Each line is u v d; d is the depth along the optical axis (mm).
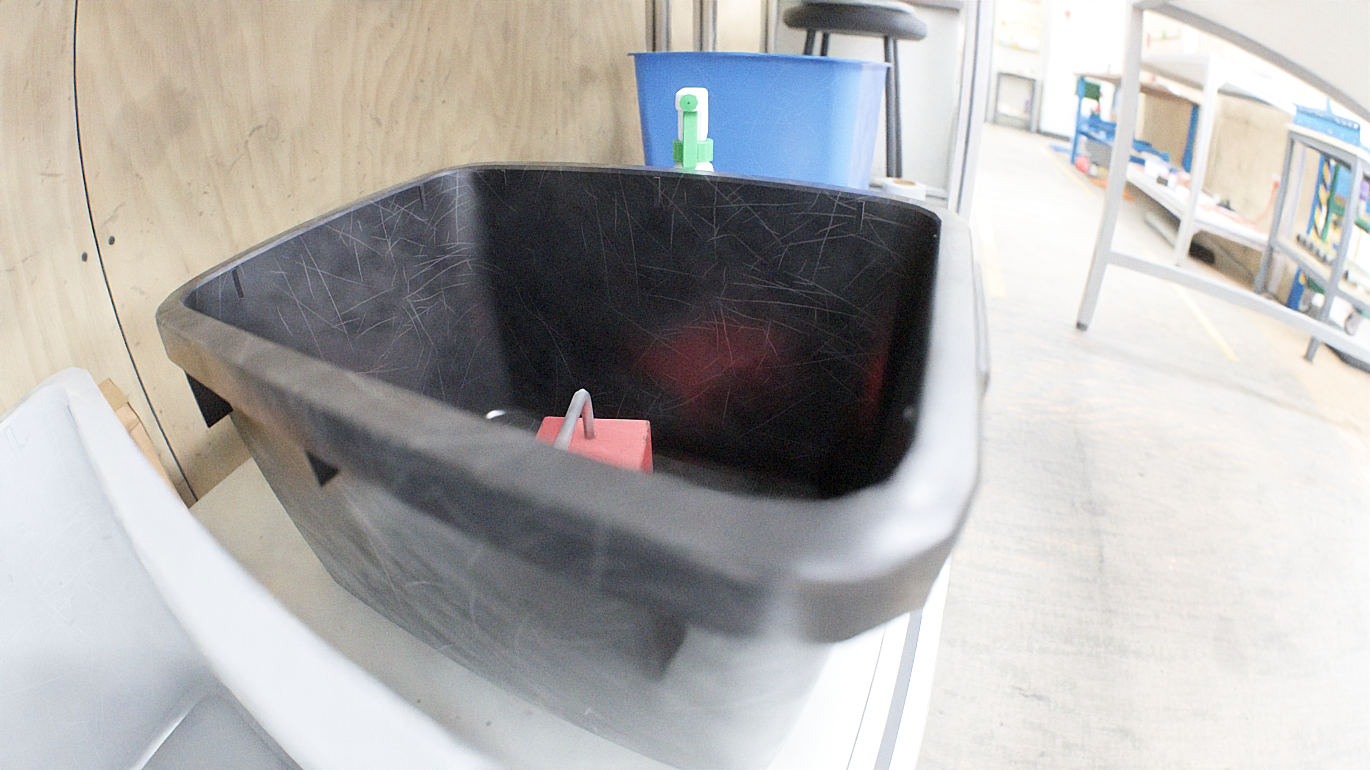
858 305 358
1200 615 535
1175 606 557
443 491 129
